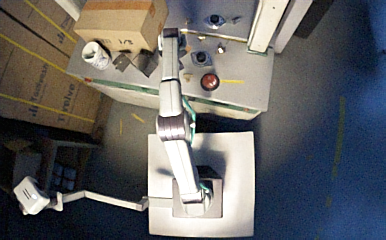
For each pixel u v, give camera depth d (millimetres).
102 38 789
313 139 1393
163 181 947
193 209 604
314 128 1407
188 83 823
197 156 948
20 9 661
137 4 708
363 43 1460
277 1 485
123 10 713
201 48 846
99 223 1502
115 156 1597
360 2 1543
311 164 1359
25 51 767
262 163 1423
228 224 862
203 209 602
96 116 1545
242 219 857
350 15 1534
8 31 638
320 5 1079
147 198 733
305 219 1279
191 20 857
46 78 955
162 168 960
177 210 707
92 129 1529
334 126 1381
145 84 850
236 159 919
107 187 1555
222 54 827
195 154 951
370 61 1418
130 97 1217
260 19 591
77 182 1381
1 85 676
